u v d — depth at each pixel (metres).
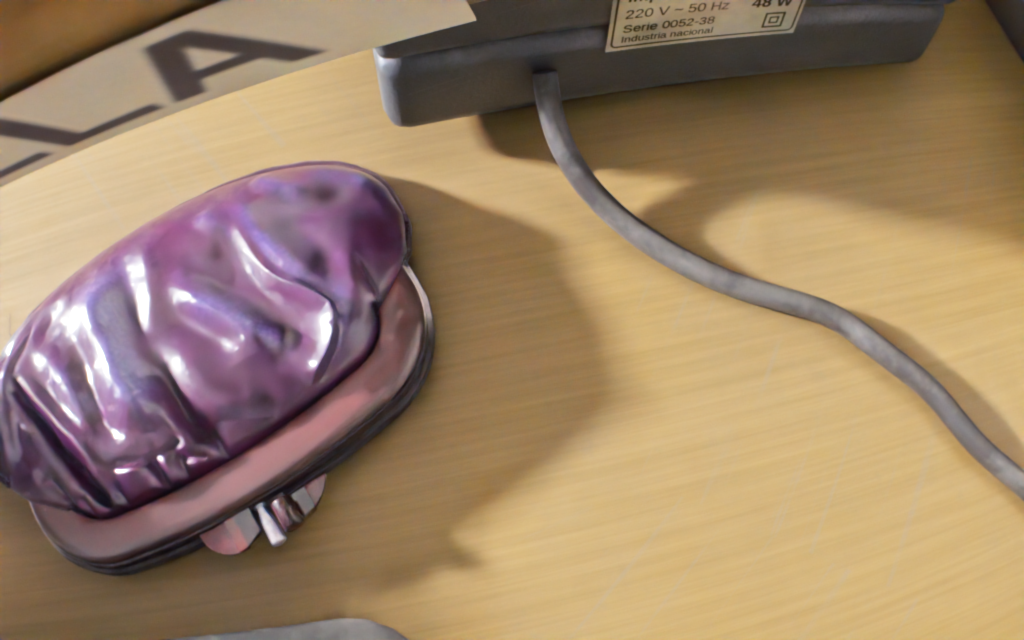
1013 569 0.176
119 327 0.169
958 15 0.241
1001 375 0.194
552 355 0.193
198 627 0.168
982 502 0.183
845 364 0.194
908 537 0.179
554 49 0.188
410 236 0.194
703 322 0.197
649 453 0.185
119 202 0.204
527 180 0.209
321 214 0.183
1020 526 0.180
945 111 0.224
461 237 0.203
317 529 0.177
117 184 0.206
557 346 0.194
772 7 0.186
